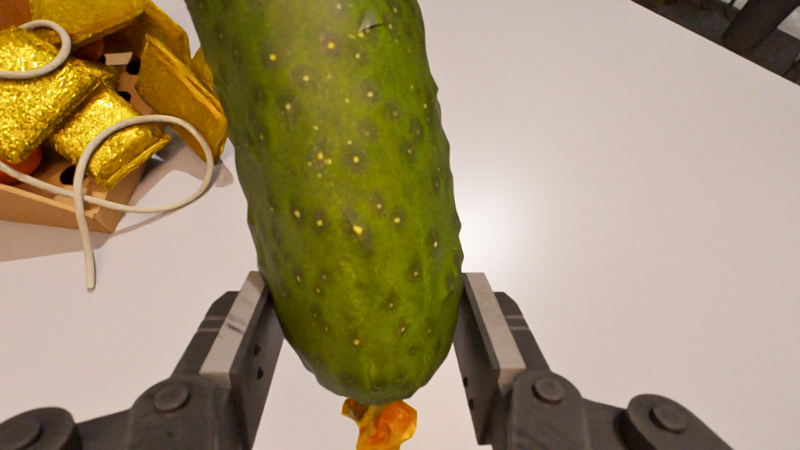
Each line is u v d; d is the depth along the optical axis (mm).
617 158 501
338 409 356
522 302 410
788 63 1401
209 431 63
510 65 565
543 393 71
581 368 383
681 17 1484
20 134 353
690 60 591
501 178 477
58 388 351
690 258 443
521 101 535
